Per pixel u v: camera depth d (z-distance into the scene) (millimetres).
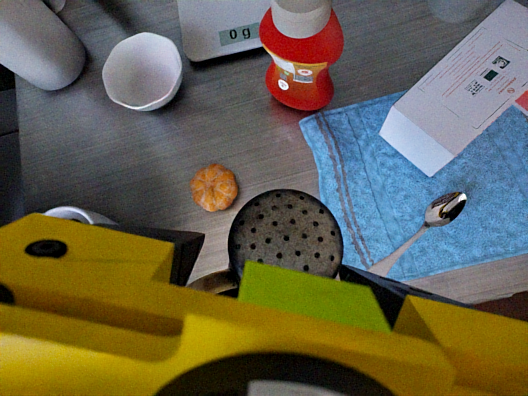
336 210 391
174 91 413
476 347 76
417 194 385
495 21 342
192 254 129
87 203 436
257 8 451
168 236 116
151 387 54
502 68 324
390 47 435
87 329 56
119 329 57
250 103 440
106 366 53
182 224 415
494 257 361
